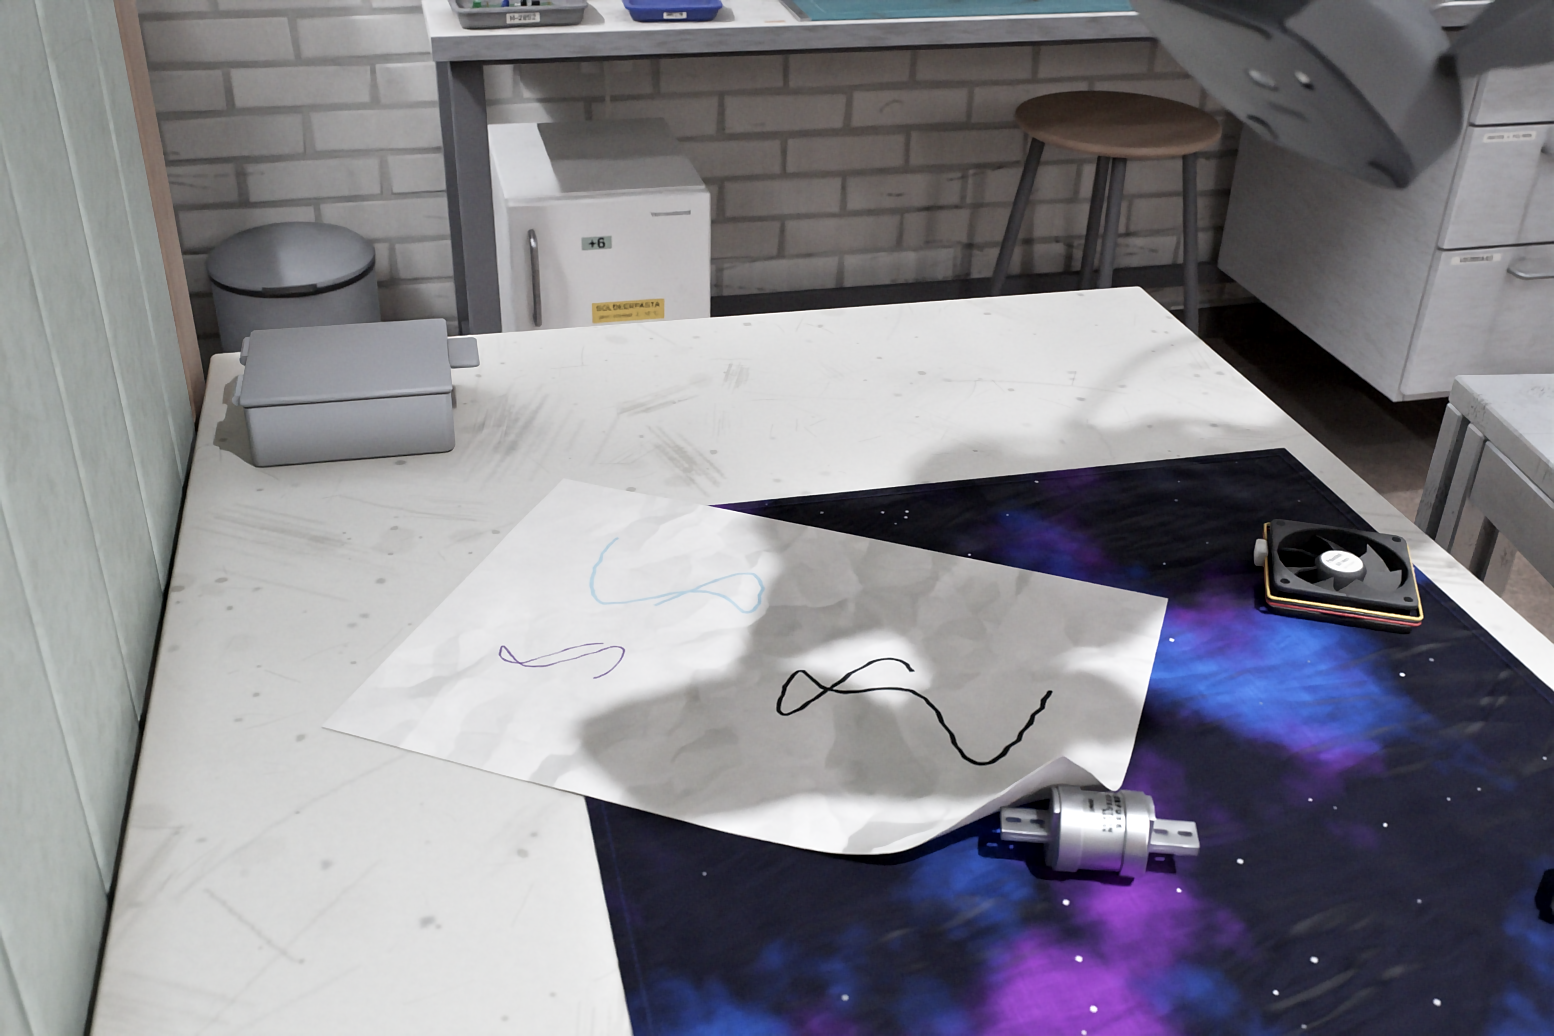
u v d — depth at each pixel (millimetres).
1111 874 526
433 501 735
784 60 2560
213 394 828
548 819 545
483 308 1962
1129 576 691
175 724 585
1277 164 2643
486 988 477
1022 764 575
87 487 567
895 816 548
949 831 522
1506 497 766
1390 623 658
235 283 2236
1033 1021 470
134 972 479
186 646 629
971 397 848
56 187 566
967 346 908
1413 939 504
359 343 799
